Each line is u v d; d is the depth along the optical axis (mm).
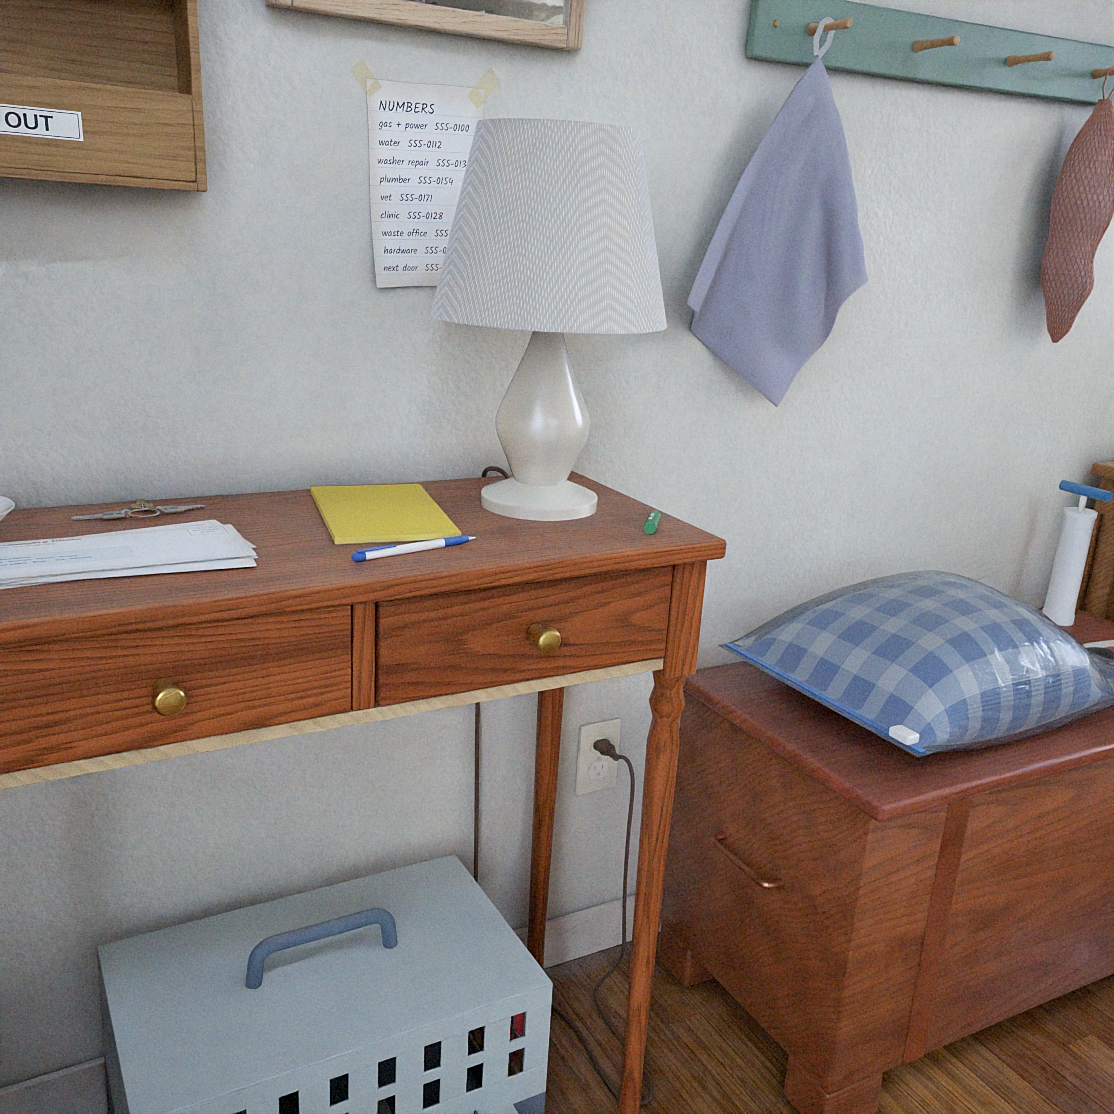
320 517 1129
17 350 1071
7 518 1064
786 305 1469
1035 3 1567
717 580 1607
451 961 1244
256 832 1358
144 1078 1062
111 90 979
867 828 1249
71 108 969
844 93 1454
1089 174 1629
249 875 1372
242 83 1097
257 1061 1088
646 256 1088
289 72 1114
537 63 1238
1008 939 1459
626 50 1285
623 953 1601
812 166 1397
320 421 1239
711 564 1591
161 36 1044
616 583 1095
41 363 1084
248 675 931
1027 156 1650
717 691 1481
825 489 1657
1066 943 1535
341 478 1272
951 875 1349
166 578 923
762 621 1677
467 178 1088
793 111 1373
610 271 1052
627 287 1066
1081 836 1470
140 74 1045
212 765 1302
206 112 1089
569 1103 1416
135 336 1118
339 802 1404
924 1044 1433
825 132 1375
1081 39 1631
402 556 1017
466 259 1072
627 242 1063
